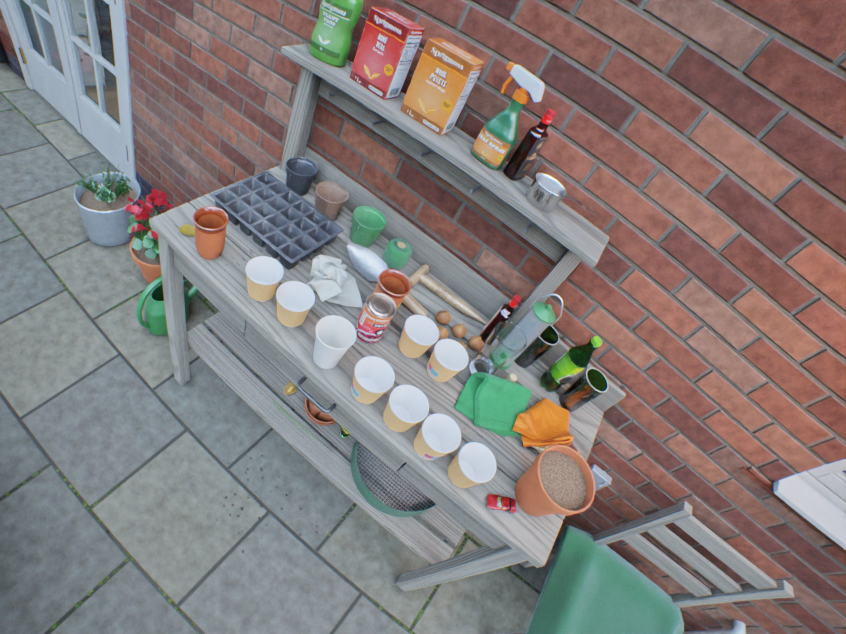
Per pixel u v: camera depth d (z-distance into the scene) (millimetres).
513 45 879
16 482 1253
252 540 1446
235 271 1061
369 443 1043
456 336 1175
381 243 1319
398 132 1110
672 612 1296
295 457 1699
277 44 1222
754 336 891
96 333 1688
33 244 1815
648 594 1312
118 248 1986
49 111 2402
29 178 2033
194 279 1142
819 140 658
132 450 1474
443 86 903
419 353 1067
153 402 1615
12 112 2283
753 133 710
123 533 1296
